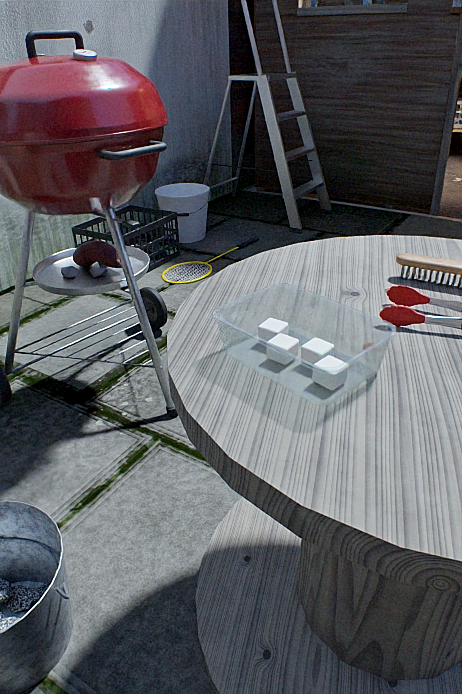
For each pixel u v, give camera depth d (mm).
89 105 1036
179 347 615
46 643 806
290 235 2763
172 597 973
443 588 373
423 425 480
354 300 713
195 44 2805
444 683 783
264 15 3007
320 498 407
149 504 1176
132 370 1661
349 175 3186
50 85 1020
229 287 760
